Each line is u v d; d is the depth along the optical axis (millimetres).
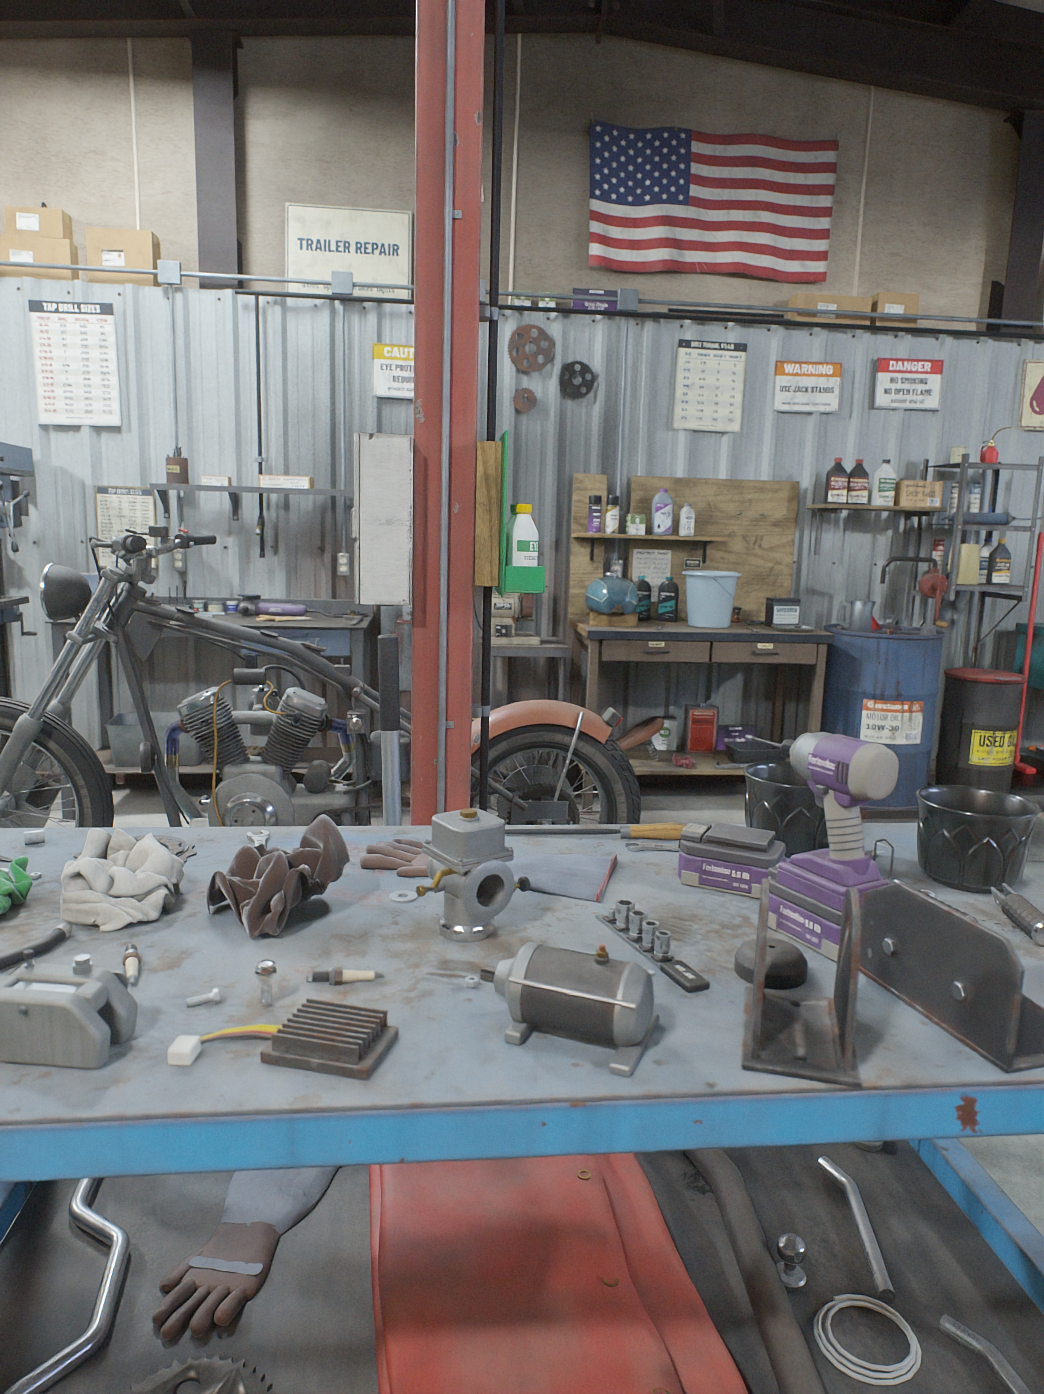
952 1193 1431
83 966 834
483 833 1040
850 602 4690
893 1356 1150
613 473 4897
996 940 838
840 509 4749
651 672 5109
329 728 2821
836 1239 1338
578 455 4863
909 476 5076
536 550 2130
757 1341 1165
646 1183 1361
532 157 4721
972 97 4773
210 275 4475
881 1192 1436
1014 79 4771
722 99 4767
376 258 4676
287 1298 1208
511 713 2802
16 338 4477
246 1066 810
